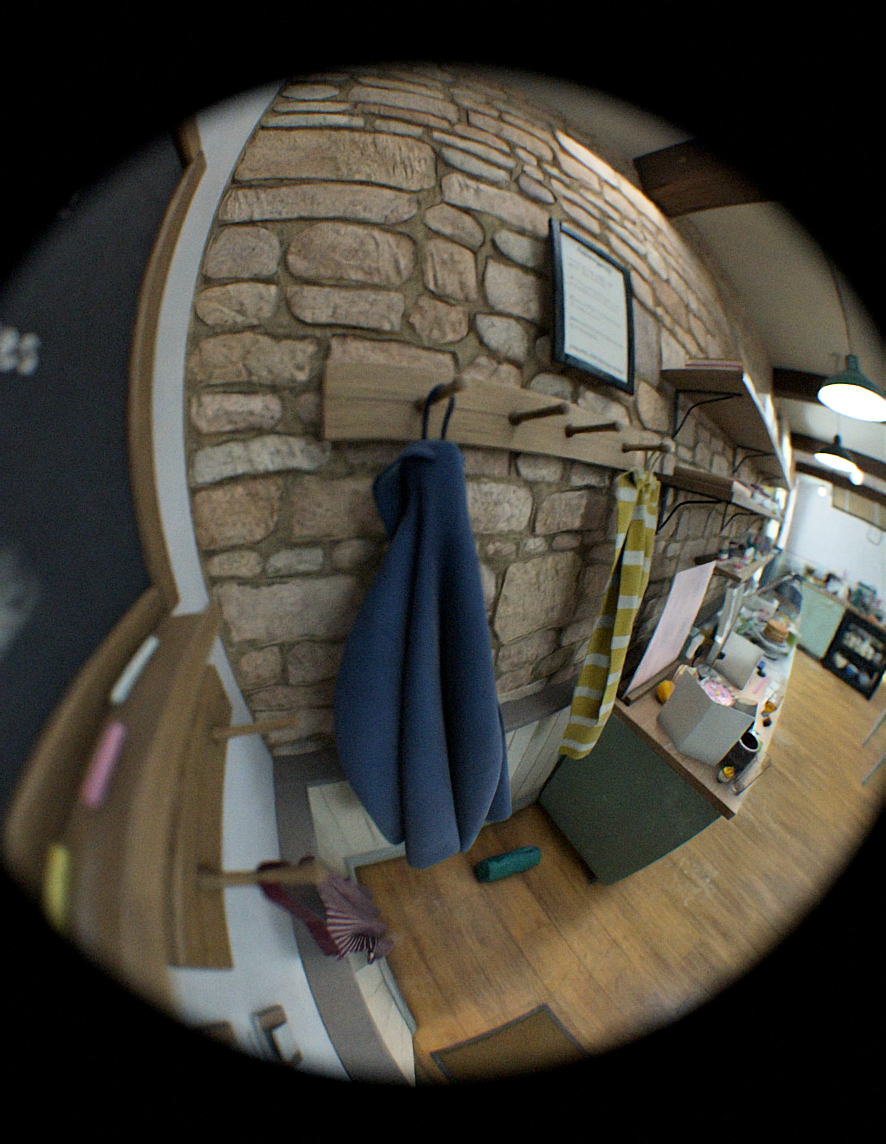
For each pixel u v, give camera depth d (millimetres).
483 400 406
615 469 613
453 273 326
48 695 67
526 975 392
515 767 920
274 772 530
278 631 468
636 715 745
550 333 413
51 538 85
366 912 475
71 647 96
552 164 215
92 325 72
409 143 158
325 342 330
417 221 268
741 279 454
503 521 547
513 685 765
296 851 372
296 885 308
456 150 182
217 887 130
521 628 684
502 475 510
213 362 277
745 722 431
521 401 427
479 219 289
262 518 391
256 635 457
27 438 53
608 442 526
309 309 294
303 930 229
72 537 105
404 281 319
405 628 393
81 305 53
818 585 1790
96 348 87
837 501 1229
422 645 379
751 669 706
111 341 100
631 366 457
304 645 501
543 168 222
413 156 182
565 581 683
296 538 427
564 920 608
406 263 304
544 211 293
